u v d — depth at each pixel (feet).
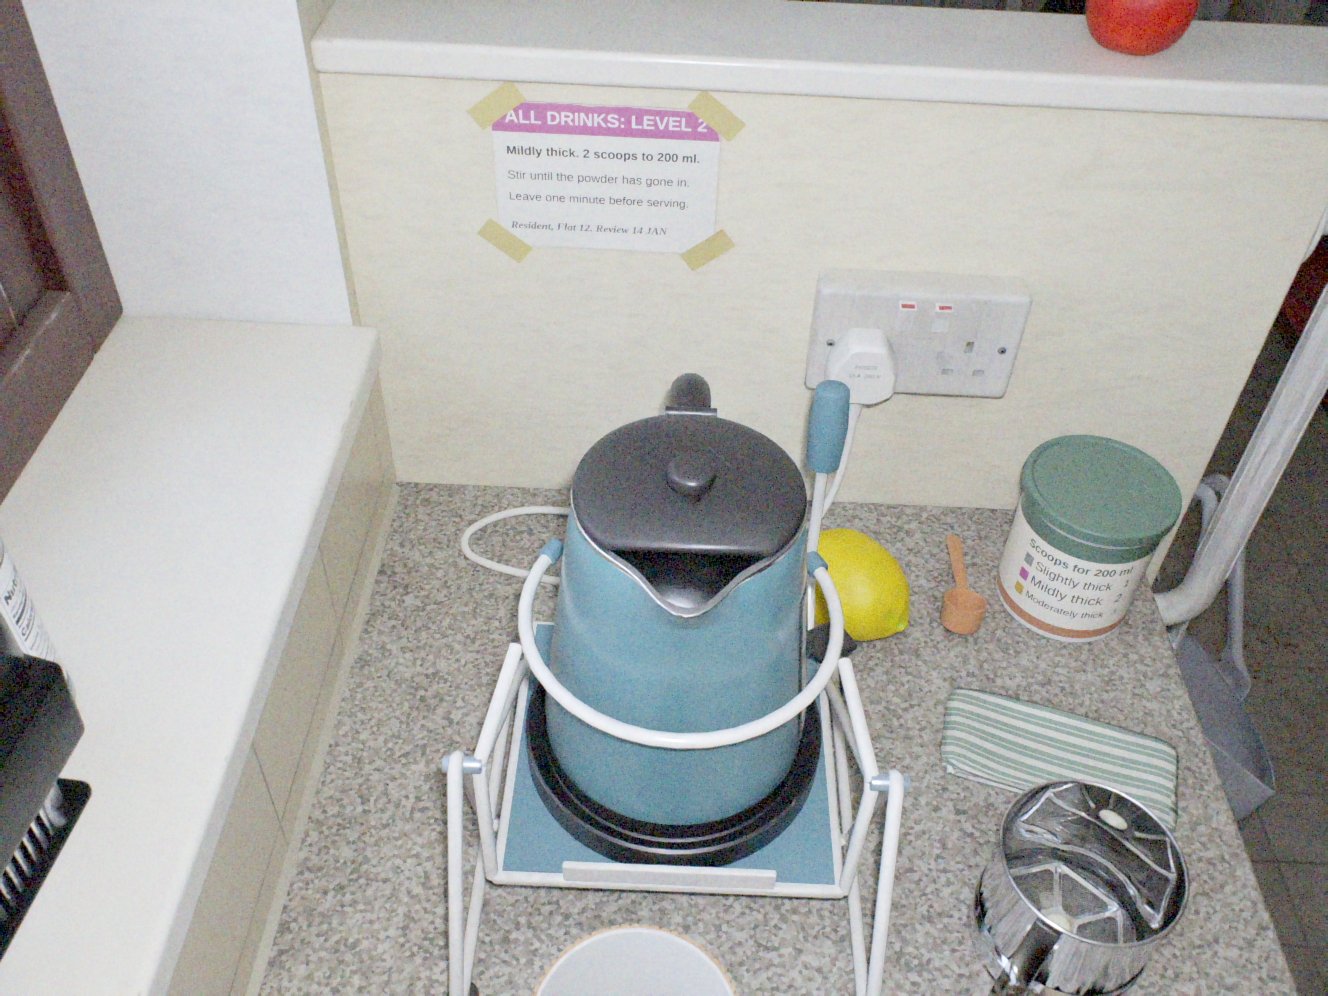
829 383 2.463
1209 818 2.541
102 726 1.939
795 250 2.698
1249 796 4.494
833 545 2.772
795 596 1.987
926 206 2.615
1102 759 2.606
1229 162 2.527
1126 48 2.417
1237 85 2.378
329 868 2.377
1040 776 2.567
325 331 2.753
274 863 2.301
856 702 2.048
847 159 2.543
